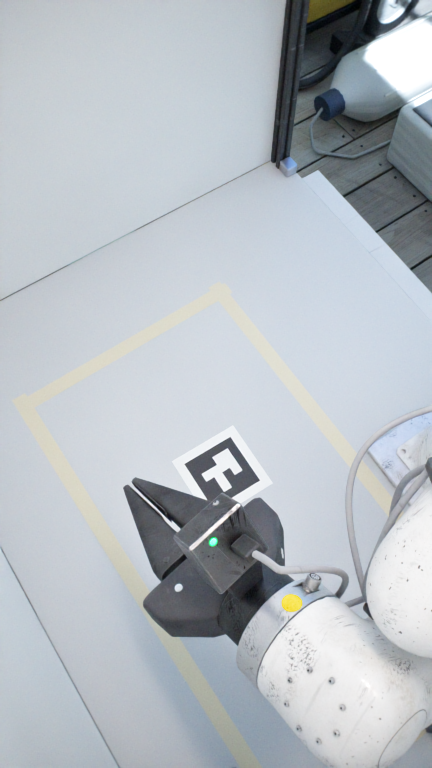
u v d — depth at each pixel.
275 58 0.877
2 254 0.874
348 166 2.021
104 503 0.826
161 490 0.567
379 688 0.391
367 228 0.999
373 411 0.877
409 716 0.394
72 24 0.675
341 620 0.430
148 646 0.760
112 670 0.749
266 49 0.855
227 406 0.879
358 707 0.389
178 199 0.993
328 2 2.063
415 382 0.894
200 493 0.832
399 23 2.281
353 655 0.406
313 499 0.830
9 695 0.469
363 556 0.802
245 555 0.415
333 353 0.911
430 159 1.862
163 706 0.734
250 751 0.717
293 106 0.941
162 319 0.931
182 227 0.994
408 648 0.374
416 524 0.375
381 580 0.380
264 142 1.003
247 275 0.961
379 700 0.388
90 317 0.932
